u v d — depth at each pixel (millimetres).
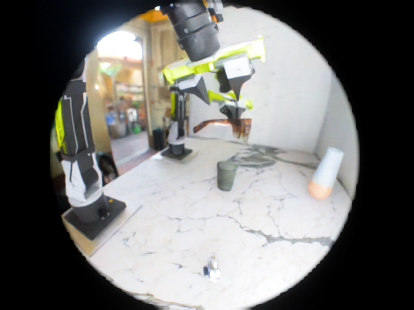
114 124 3473
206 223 389
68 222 311
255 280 251
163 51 2339
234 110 424
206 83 1014
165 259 288
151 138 3027
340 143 653
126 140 3543
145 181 561
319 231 354
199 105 1098
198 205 453
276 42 762
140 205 423
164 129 2667
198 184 559
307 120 884
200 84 264
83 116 257
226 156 831
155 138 2830
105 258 268
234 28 808
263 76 876
